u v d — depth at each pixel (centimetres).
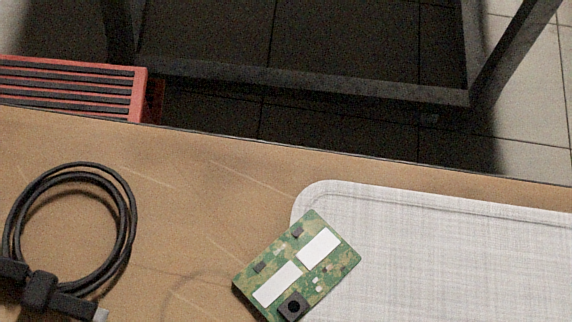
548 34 166.1
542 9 113.9
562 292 43.4
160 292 40.8
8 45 147.0
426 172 46.6
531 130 152.8
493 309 42.3
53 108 88.4
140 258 41.6
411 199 45.1
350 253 42.8
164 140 45.4
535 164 148.9
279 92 138.6
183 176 44.4
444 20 164.3
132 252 41.7
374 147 146.1
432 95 140.1
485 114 142.0
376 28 160.8
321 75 139.1
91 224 42.2
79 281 39.9
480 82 135.2
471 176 46.9
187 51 151.7
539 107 155.9
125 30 123.9
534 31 118.8
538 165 148.9
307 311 40.8
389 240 43.6
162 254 41.9
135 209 41.9
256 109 147.0
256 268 41.5
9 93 88.4
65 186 43.1
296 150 46.2
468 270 43.3
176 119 143.6
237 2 159.5
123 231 41.2
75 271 40.8
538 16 115.4
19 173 43.2
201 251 42.2
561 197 46.9
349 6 162.8
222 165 45.0
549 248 44.7
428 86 141.0
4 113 44.9
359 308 41.4
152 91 116.6
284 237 42.7
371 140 146.8
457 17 153.9
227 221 43.3
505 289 43.0
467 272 43.2
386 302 41.7
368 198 44.8
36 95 88.7
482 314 42.1
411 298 42.0
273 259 42.0
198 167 44.8
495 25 165.4
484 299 42.5
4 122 44.6
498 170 147.1
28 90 88.9
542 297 43.1
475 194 46.3
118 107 89.3
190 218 43.1
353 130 147.4
